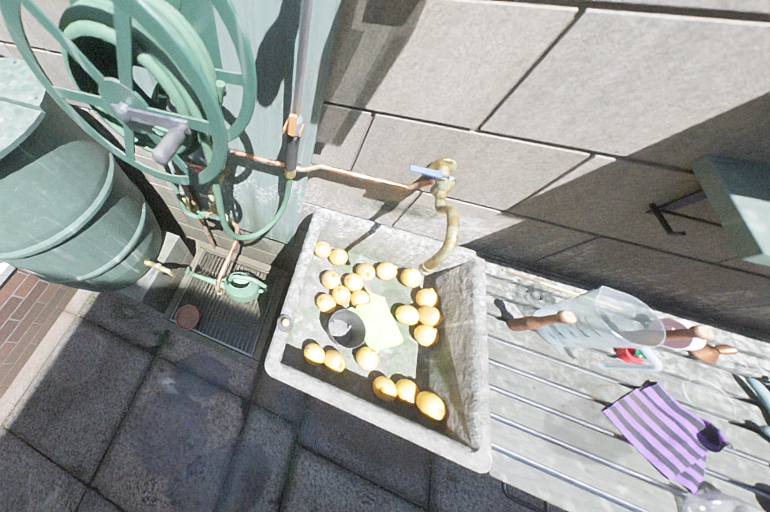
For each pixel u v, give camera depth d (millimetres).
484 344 617
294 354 801
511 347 628
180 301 1476
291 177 688
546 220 606
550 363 607
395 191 711
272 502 1121
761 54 306
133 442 1254
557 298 676
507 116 458
